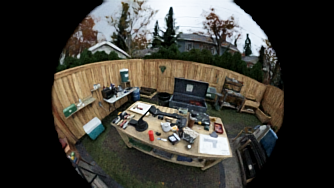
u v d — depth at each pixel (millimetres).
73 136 764
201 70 3094
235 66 3024
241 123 2051
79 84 1012
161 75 3646
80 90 1067
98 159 838
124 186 580
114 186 512
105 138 1363
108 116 2087
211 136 843
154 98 3616
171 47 3912
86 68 1095
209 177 792
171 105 2353
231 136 1612
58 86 463
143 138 810
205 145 734
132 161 1067
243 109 2641
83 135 1117
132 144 1202
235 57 2882
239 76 2522
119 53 4290
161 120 1129
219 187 550
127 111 1242
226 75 2781
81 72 994
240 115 2514
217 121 1126
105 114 2000
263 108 2132
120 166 902
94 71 1366
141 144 1253
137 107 1302
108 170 736
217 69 2809
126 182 660
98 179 414
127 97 3061
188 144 771
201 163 937
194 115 891
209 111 2828
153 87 4243
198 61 3623
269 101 1722
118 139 1455
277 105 1143
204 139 815
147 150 1120
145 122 1047
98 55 2024
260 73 2305
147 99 3405
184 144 772
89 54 1540
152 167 1032
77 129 966
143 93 3602
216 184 626
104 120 1898
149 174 897
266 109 1889
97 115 1677
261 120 1848
